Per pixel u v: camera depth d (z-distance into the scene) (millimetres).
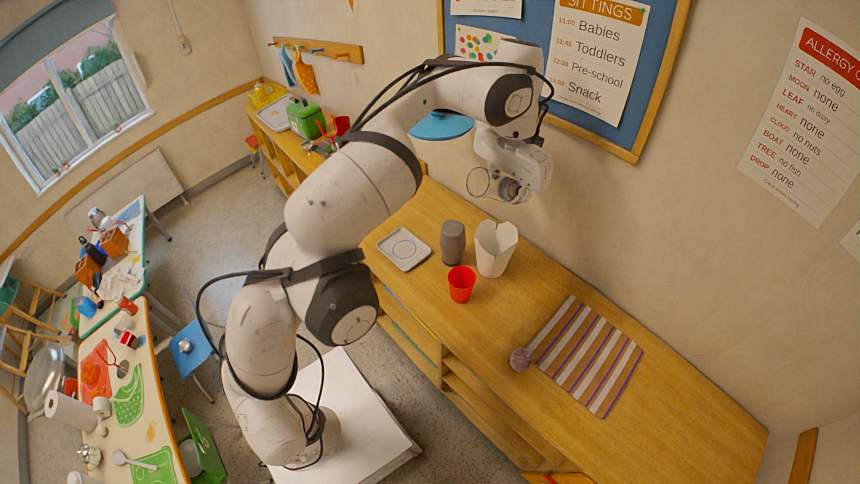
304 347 1510
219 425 1056
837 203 193
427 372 1316
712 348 531
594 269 779
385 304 1222
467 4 602
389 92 1095
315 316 336
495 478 1035
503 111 416
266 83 2411
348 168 330
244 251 2007
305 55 1487
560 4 449
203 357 1175
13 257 1135
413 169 360
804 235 268
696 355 582
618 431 528
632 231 620
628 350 653
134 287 1204
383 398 1320
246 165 2824
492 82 395
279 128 1481
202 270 1906
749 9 201
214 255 1999
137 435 713
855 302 179
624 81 448
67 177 1490
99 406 699
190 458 848
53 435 889
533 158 530
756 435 399
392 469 990
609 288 763
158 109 1896
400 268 876
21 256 1291
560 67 537
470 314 780
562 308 761
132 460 632
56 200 1469
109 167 1772
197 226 2243
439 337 746
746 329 432
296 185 1731
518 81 402
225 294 1758
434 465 1098
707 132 373
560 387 625
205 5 1677
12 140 969
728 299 458
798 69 181
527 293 808
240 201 2414
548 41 523
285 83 2021
